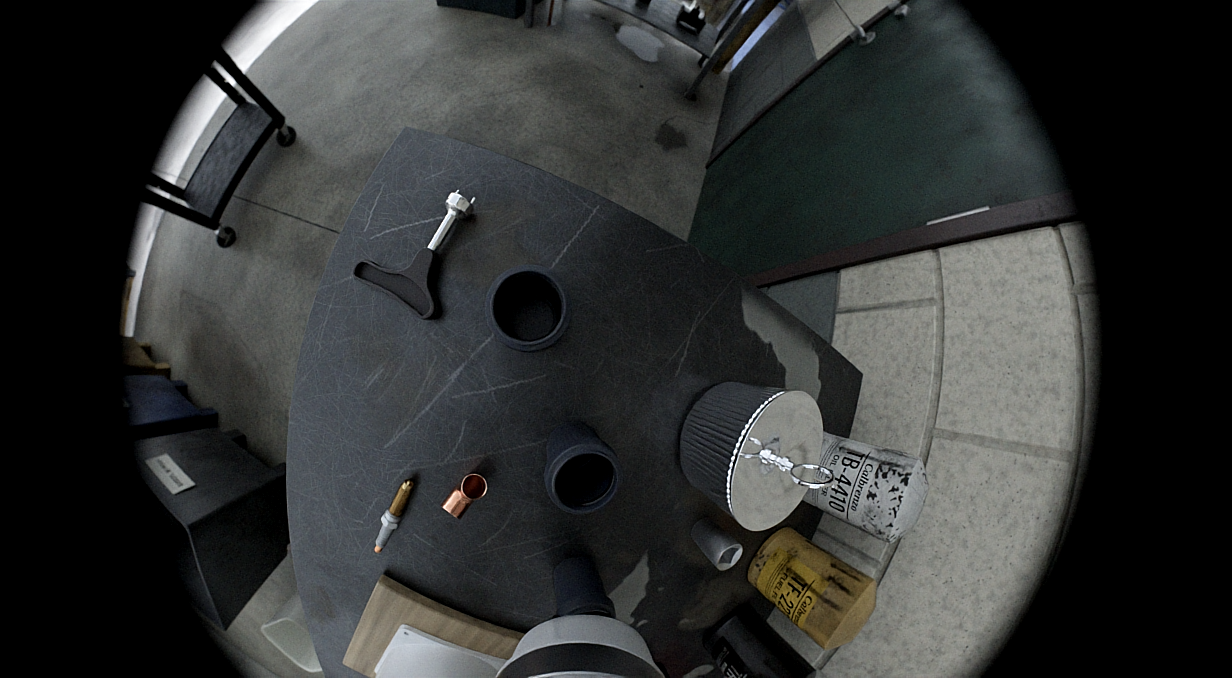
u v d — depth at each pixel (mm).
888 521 139
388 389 145
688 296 212
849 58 366
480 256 163
